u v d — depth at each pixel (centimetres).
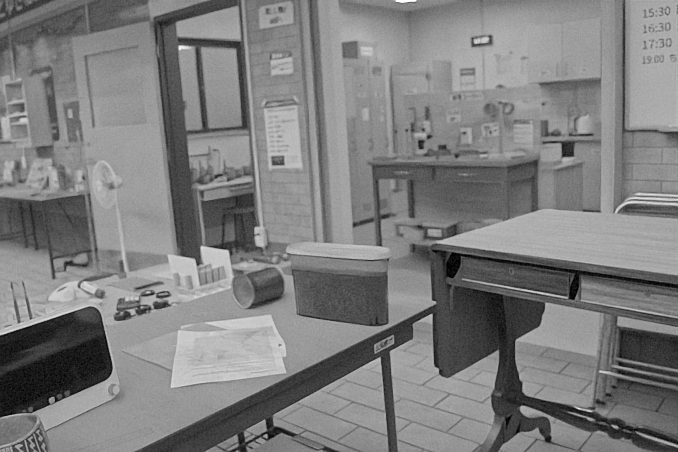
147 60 450.9
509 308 187.8
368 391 270.1
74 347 102.1
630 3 235.2
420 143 473.9
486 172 416.7
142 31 448.2
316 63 350.1
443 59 764.0
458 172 430.9
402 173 457.9
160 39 451.0
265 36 373.7
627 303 133.0
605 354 240.9
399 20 772.1
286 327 140.8
